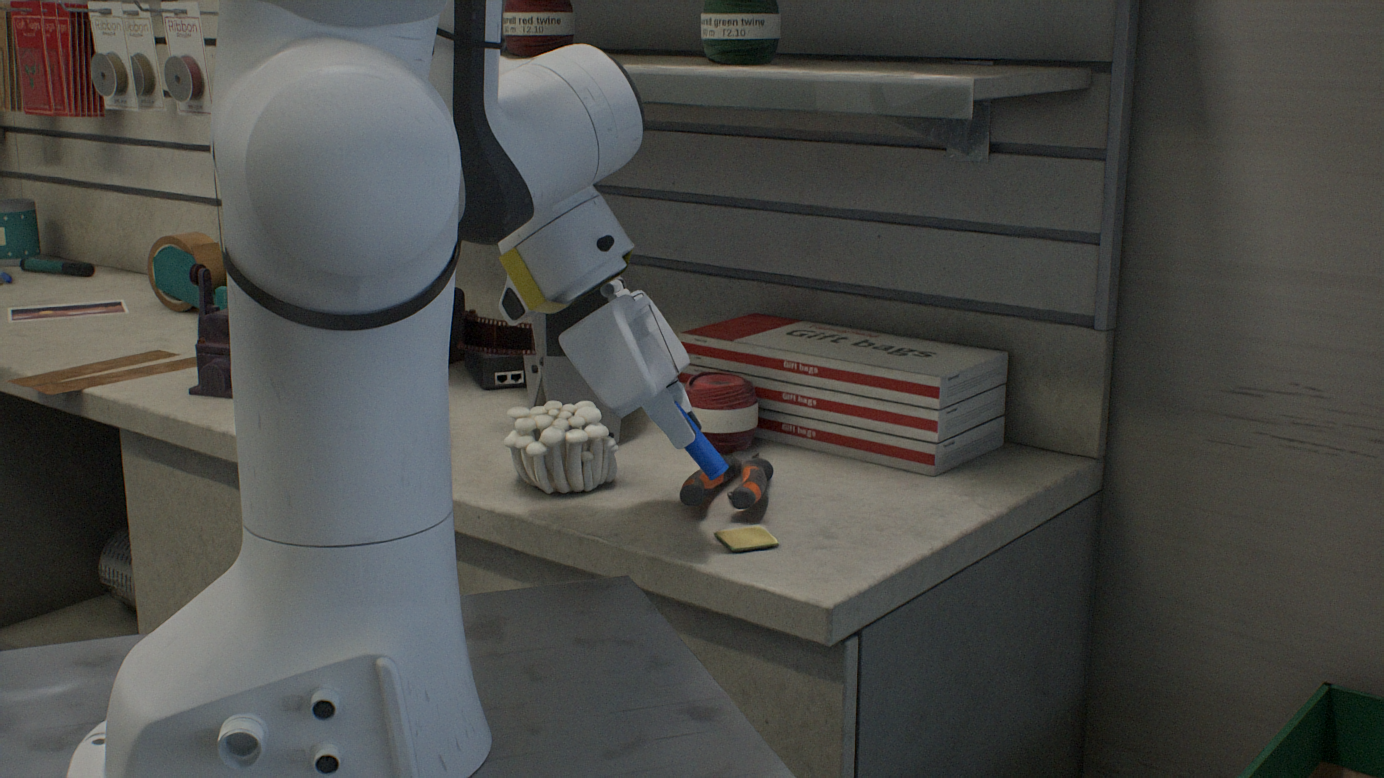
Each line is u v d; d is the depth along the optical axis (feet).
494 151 3.214
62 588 7.043
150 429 5.257
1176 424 4.529
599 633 3.285
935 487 4.385
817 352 4.720
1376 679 4.304
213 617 2.554
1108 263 4.488
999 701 4.360
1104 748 4.896
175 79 6.635
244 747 2.507
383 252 2.190
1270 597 4.451
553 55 3.460
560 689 3.018
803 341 4.872
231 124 2.211
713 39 4.577
